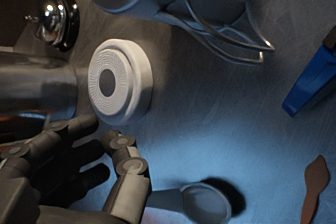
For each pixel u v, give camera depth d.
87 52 0.444
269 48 0.244
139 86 0.347
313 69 0.215
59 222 0.141
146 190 0.202
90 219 0.149
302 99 0.224
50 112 0.441
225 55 0.221
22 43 0.581
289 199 0.262
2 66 0.394
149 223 0.377
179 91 0.335
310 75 0.217
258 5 0.271
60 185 0.243
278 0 0.259
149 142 0.370
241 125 0.288
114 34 0.402
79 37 0.456
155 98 0.359
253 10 0.274
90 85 0.400
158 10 0.220
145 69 0.354
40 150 0.212
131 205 0.183
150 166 0.371
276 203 0.269
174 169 0.346
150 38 0.360
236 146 0.292
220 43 0.298
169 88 0.344
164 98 0.350
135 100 0.351
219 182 0.307
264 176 0.275
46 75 0.431
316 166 0.245
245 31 0.280
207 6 0.246
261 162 0.277
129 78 0.351
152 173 0.369
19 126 0.424
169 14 0.215
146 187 0.203
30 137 0.557
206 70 0.310
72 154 0.238
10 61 0.406
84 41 0.448
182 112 0.334
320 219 0.246
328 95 0.237
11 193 0.127
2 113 0.391
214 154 0.309
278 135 0.265
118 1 0.221
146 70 0.355
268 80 0.268
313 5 0.241
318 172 0.244
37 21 0.440
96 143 0.251
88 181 0.252
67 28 0.462
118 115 0.375
